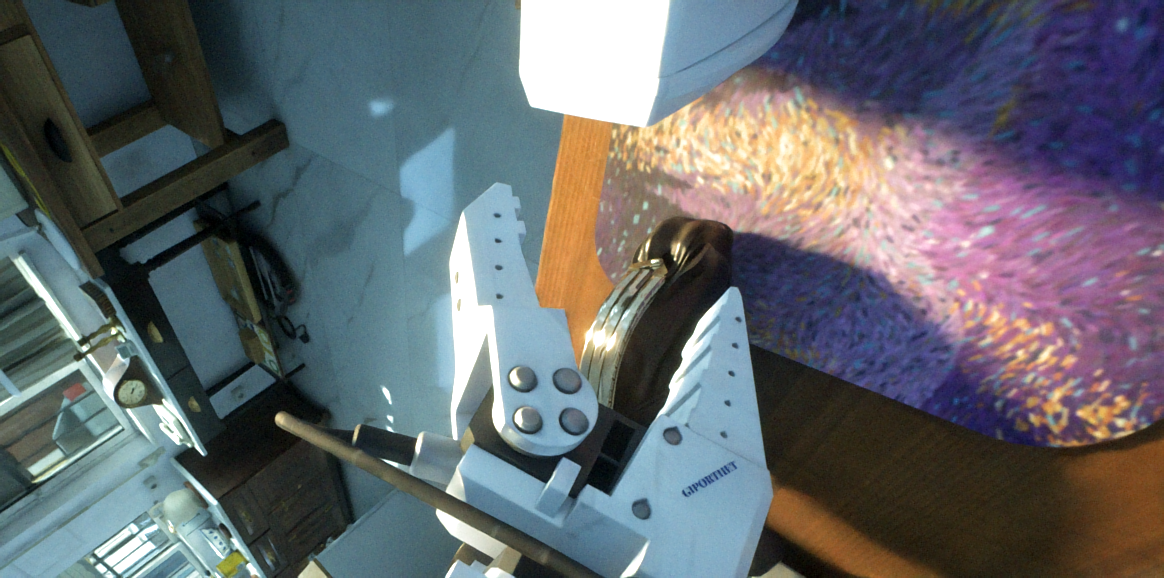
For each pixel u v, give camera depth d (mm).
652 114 148
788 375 243
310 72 1655
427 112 1448
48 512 2879
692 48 138
